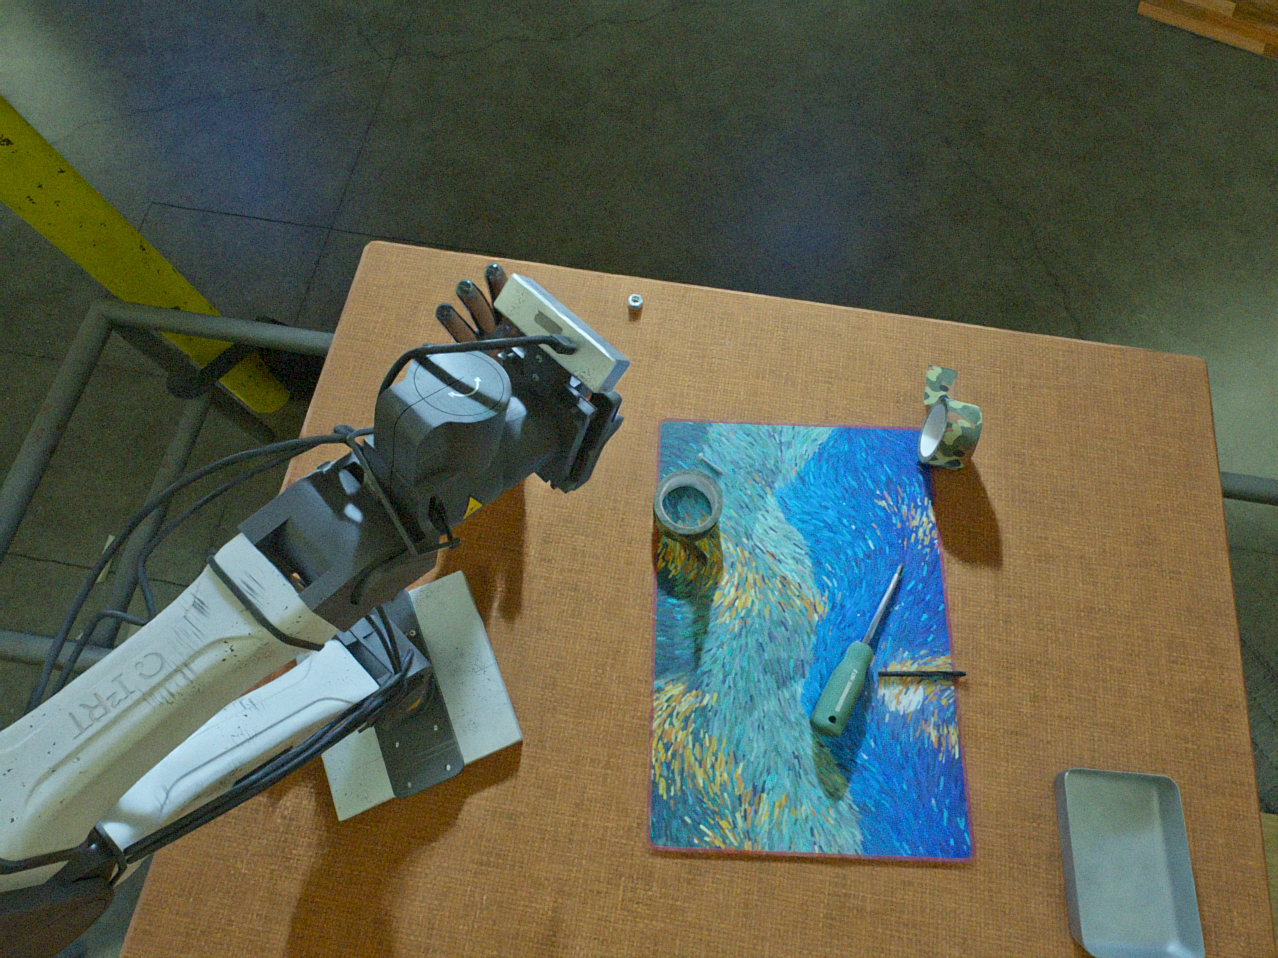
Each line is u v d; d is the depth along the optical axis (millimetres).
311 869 672
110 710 336
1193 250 1977
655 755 704
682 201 2024
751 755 704
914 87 2171
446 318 605
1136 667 737
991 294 1926
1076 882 645
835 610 752
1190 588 765
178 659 347
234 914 659
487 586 762
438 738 685
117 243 1212
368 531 384
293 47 2212
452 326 619
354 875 670
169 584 1652
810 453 811
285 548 384
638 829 684
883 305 1913
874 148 2091
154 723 341
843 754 705
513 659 737
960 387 844
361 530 383
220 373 1476
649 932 656
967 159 2079
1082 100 2157
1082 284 1938
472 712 703
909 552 773
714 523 744
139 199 2016
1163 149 2096
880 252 1969
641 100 2148
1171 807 676
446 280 890
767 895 666
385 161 2066
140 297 1315
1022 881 671
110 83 2159
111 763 335
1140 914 662
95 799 344
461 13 2264
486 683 712
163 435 1776
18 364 1840
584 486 800
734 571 765
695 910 662
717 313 876
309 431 821
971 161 2077
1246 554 1689
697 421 824
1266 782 1523
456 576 748
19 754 325
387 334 864
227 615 358
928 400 835
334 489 393
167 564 1668
